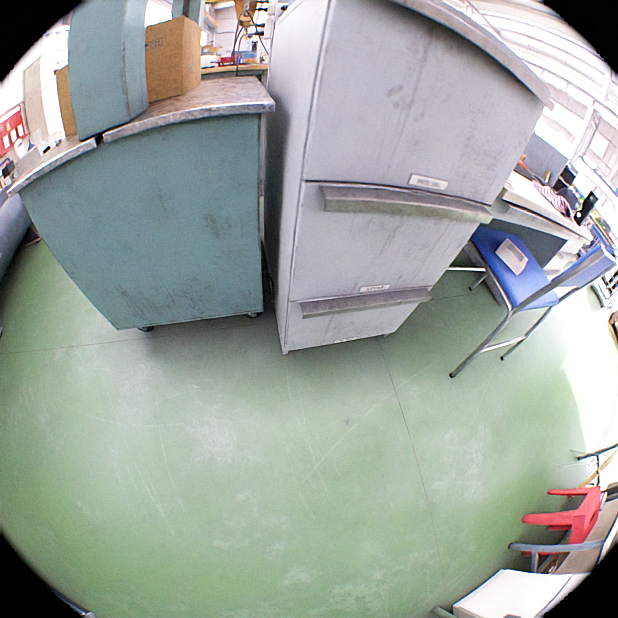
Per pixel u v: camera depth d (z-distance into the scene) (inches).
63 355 27.31
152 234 17.79
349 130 9.95
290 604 14.06
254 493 24.02
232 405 30.02
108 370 28.60
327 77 7.30
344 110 8.93
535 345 43.07
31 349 25.18
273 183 23.83
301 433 29.32
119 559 11.87
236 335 35.67
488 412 33.12
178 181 14.68
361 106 8.80
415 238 18.41
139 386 28.65
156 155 12.24
